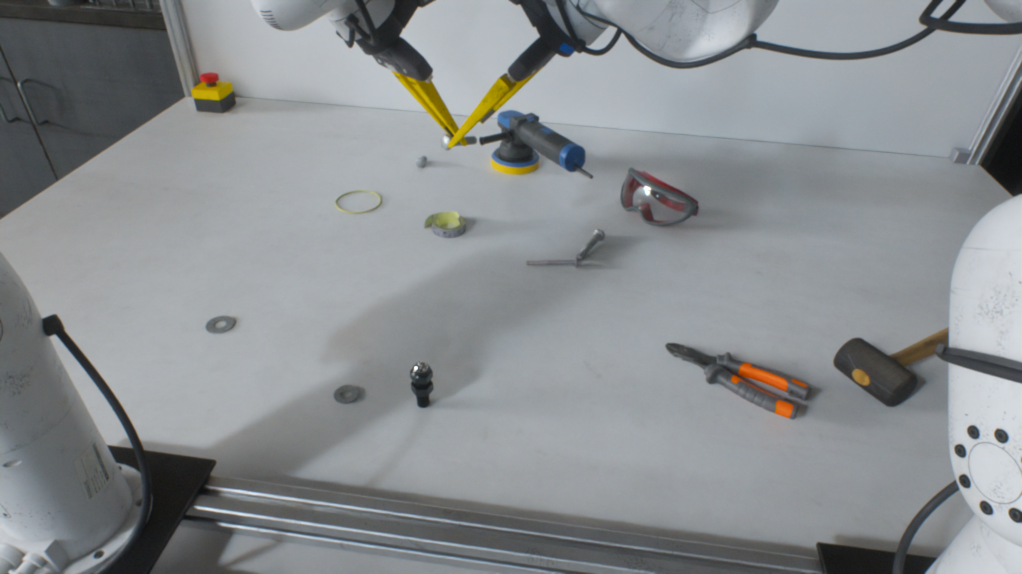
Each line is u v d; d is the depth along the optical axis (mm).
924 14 479
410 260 1049
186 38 1521
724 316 960
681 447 757
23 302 442
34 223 1099
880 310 986
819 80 1395
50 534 535
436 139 1437
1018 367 327
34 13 1593
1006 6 375
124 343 866
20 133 1842
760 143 1484
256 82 1573
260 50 1523
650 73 1435
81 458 527
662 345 902
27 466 489
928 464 749
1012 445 339
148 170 1270
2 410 456
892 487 721
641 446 756
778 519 683
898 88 1383
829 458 751
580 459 738
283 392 805
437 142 1424
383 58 791
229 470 708
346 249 1069
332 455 730
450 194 1234
